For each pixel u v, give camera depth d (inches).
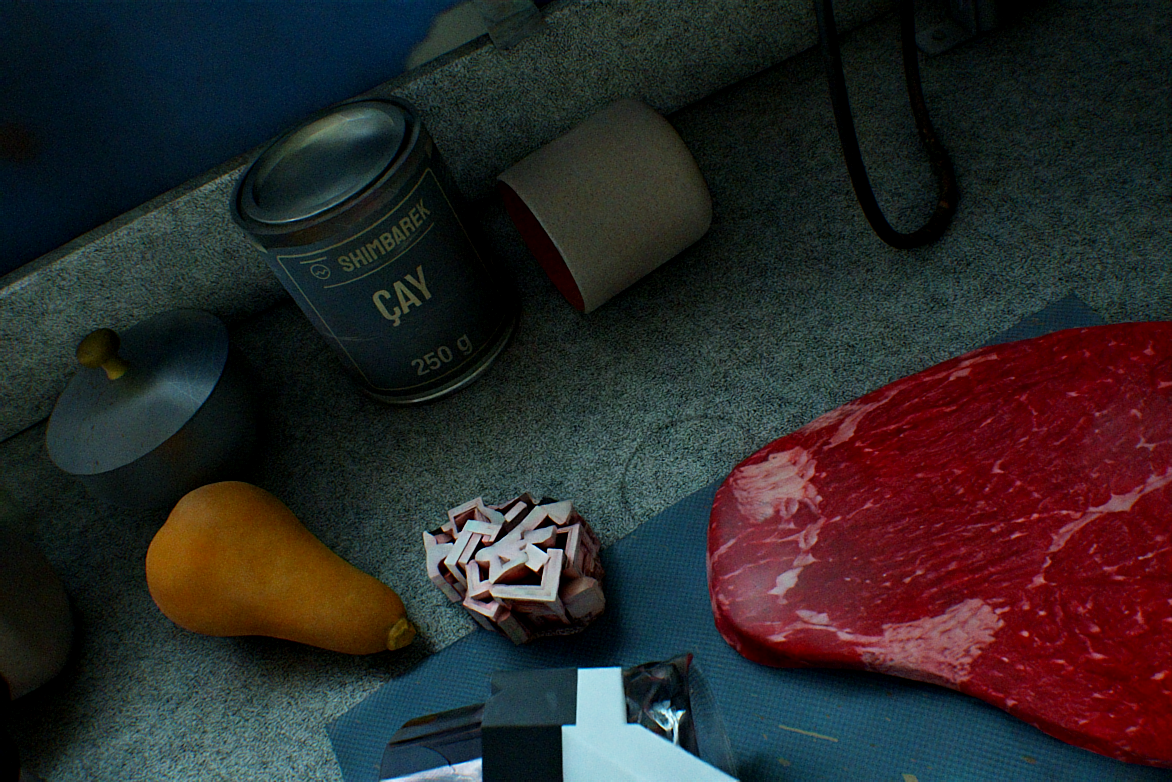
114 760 17.39
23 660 17.49
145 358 19.73
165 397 19.03
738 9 22.87
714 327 19.33
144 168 22.27
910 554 14.14
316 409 21.63
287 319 24.08
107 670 18.80
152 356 19.71
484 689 15.88
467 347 20.07
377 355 19.63
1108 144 18.98
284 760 16.29
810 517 15.08
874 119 21.71
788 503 15.42
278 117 22.42
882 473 15.15
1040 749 12.63
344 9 21.30
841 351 17.94
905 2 19.85
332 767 15.92
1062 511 13.83
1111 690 12.09
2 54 19.87
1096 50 20.81
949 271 18.29
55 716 18.49
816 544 14.76
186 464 19.28
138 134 21.75
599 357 19.83
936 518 14.40
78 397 19.70
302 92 22.21
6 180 21.53
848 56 23.48
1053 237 17.98
